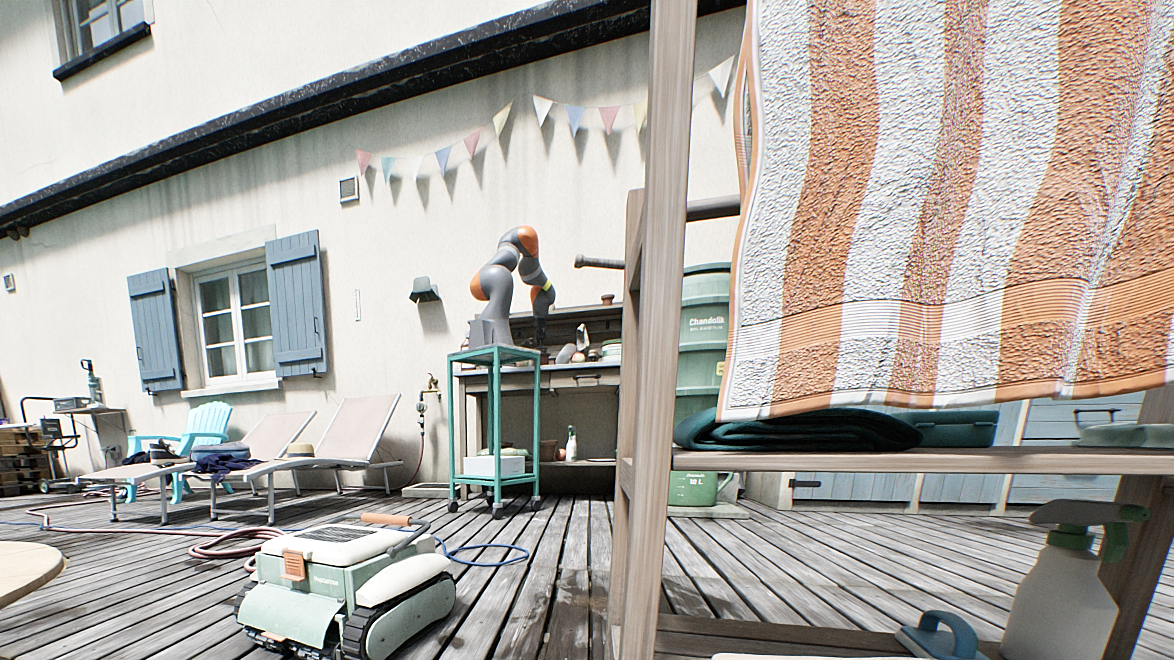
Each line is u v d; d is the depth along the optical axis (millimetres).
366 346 3535
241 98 3416
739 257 373
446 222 3125
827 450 461
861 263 344
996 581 1175
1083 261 291
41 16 3877
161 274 3962
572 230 2876
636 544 455
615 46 2566
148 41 3573
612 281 2868
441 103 2956
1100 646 479
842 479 2191
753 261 370
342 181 3291
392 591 852
